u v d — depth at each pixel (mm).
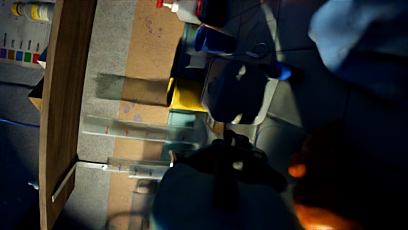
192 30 478
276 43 216
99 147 478
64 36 302
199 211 82
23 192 451
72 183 452
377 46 85
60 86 319
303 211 98
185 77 487
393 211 78
